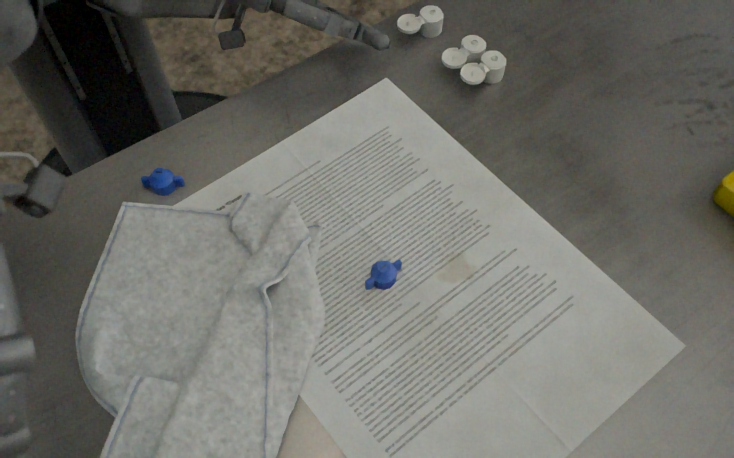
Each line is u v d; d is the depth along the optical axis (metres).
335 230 0.705
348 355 0.635
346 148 0.759
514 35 0.848
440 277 0.676
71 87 1.214
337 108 0.789
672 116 0.780
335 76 0.816
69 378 0.627
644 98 0.794
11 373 0.326
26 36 0.432
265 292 0.635
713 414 0.607
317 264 0.684
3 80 1.996
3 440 0.327
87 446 0.595
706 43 0.838
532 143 0.762
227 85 1.985
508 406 0.610
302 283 0.651
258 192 0.729
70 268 0.685
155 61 1.311
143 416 0.596
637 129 0.771
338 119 0.781
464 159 0.751
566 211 0.716
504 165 0.747
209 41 2.075
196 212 0.714
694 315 0.655
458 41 0.844
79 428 0.603
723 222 0.708
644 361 0.631
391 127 0.774
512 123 0.777
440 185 0.733
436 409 0.609
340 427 0.601
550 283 0.672
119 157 0.755
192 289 0.669
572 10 0.869
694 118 0.778
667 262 0.685
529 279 0.675
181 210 0.715
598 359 0.632
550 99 0.795
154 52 1.302
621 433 0.599
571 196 0.726
